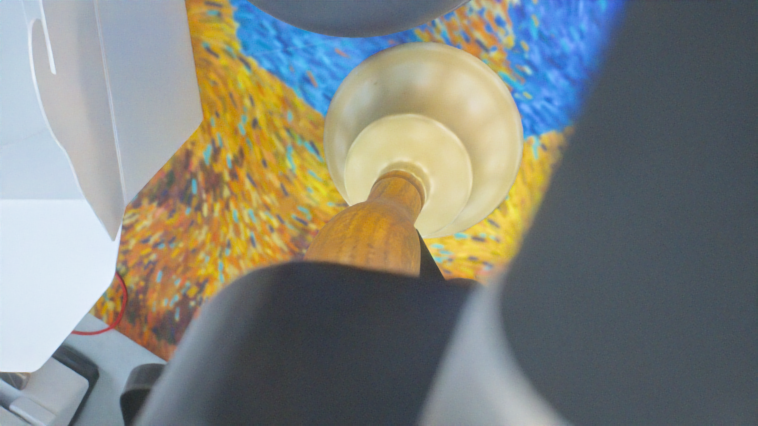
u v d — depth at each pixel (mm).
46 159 237
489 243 268
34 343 185
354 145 209
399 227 138
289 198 277
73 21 148
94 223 192
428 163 200
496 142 238
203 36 260
